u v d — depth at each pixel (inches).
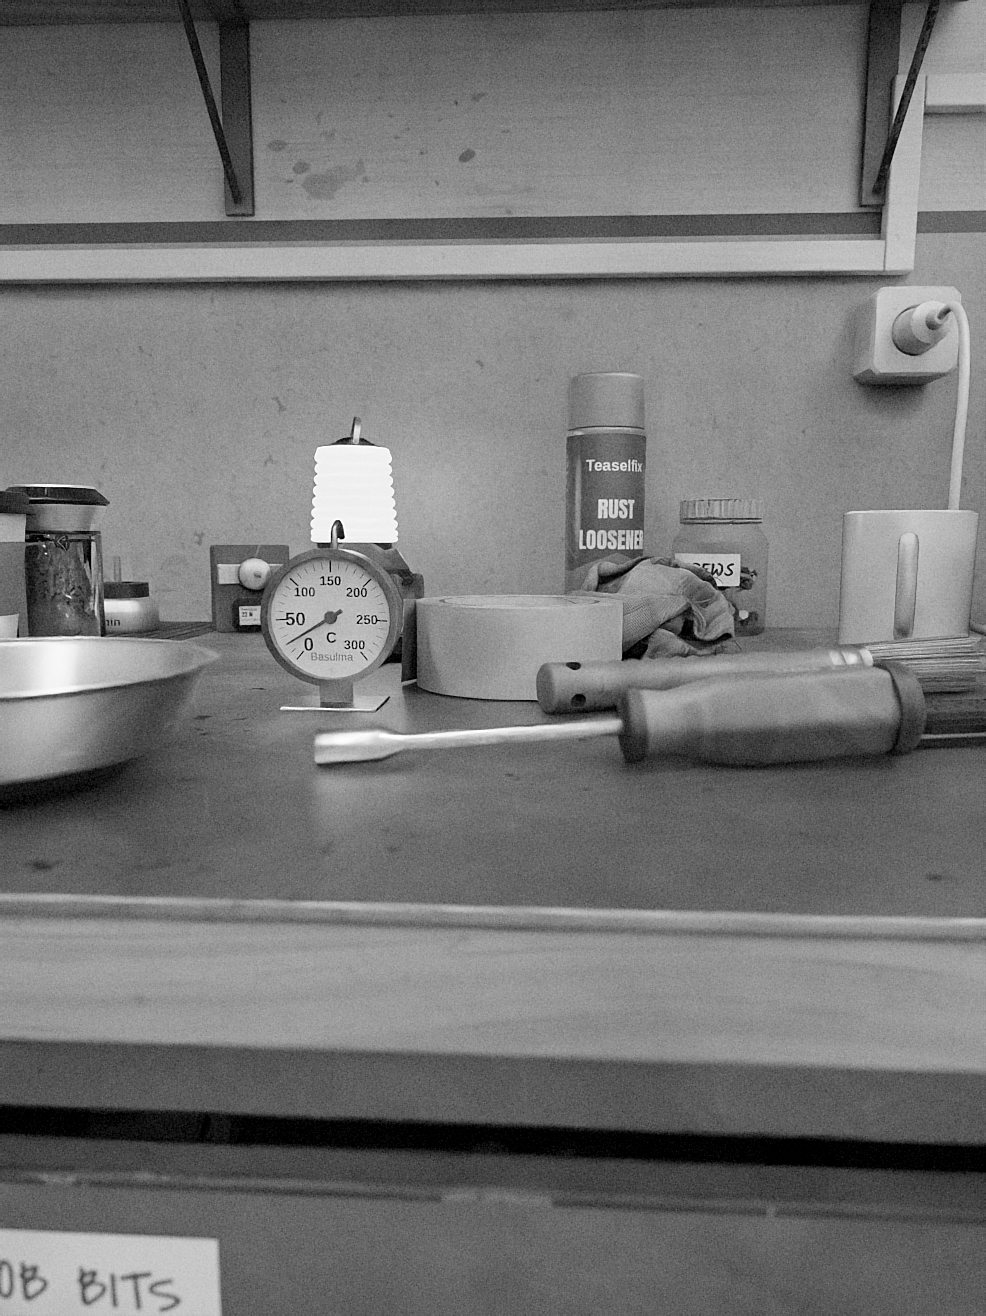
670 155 31.33
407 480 33.25
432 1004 7.91
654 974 7.77
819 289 31.64
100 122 32.20
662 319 32.05
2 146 32.49
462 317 32.40
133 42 31.79
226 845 9.28
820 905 7.82
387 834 9.64
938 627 22.17
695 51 30.86
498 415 32.78
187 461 33.60
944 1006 7.67
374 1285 8.87
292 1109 9.32
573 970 7.80
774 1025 7.77
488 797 11.04
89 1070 9.39
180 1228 8.91
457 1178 8.87
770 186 31.29
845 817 10.31
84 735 10.36
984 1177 8.92
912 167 30.31
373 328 32.62
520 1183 8.81
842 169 31.09
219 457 33.51
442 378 32.71
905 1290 8.58
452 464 33.09
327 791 11.27
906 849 9.25
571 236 31.85
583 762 12.79
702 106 31.07
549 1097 9.15
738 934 7.70
